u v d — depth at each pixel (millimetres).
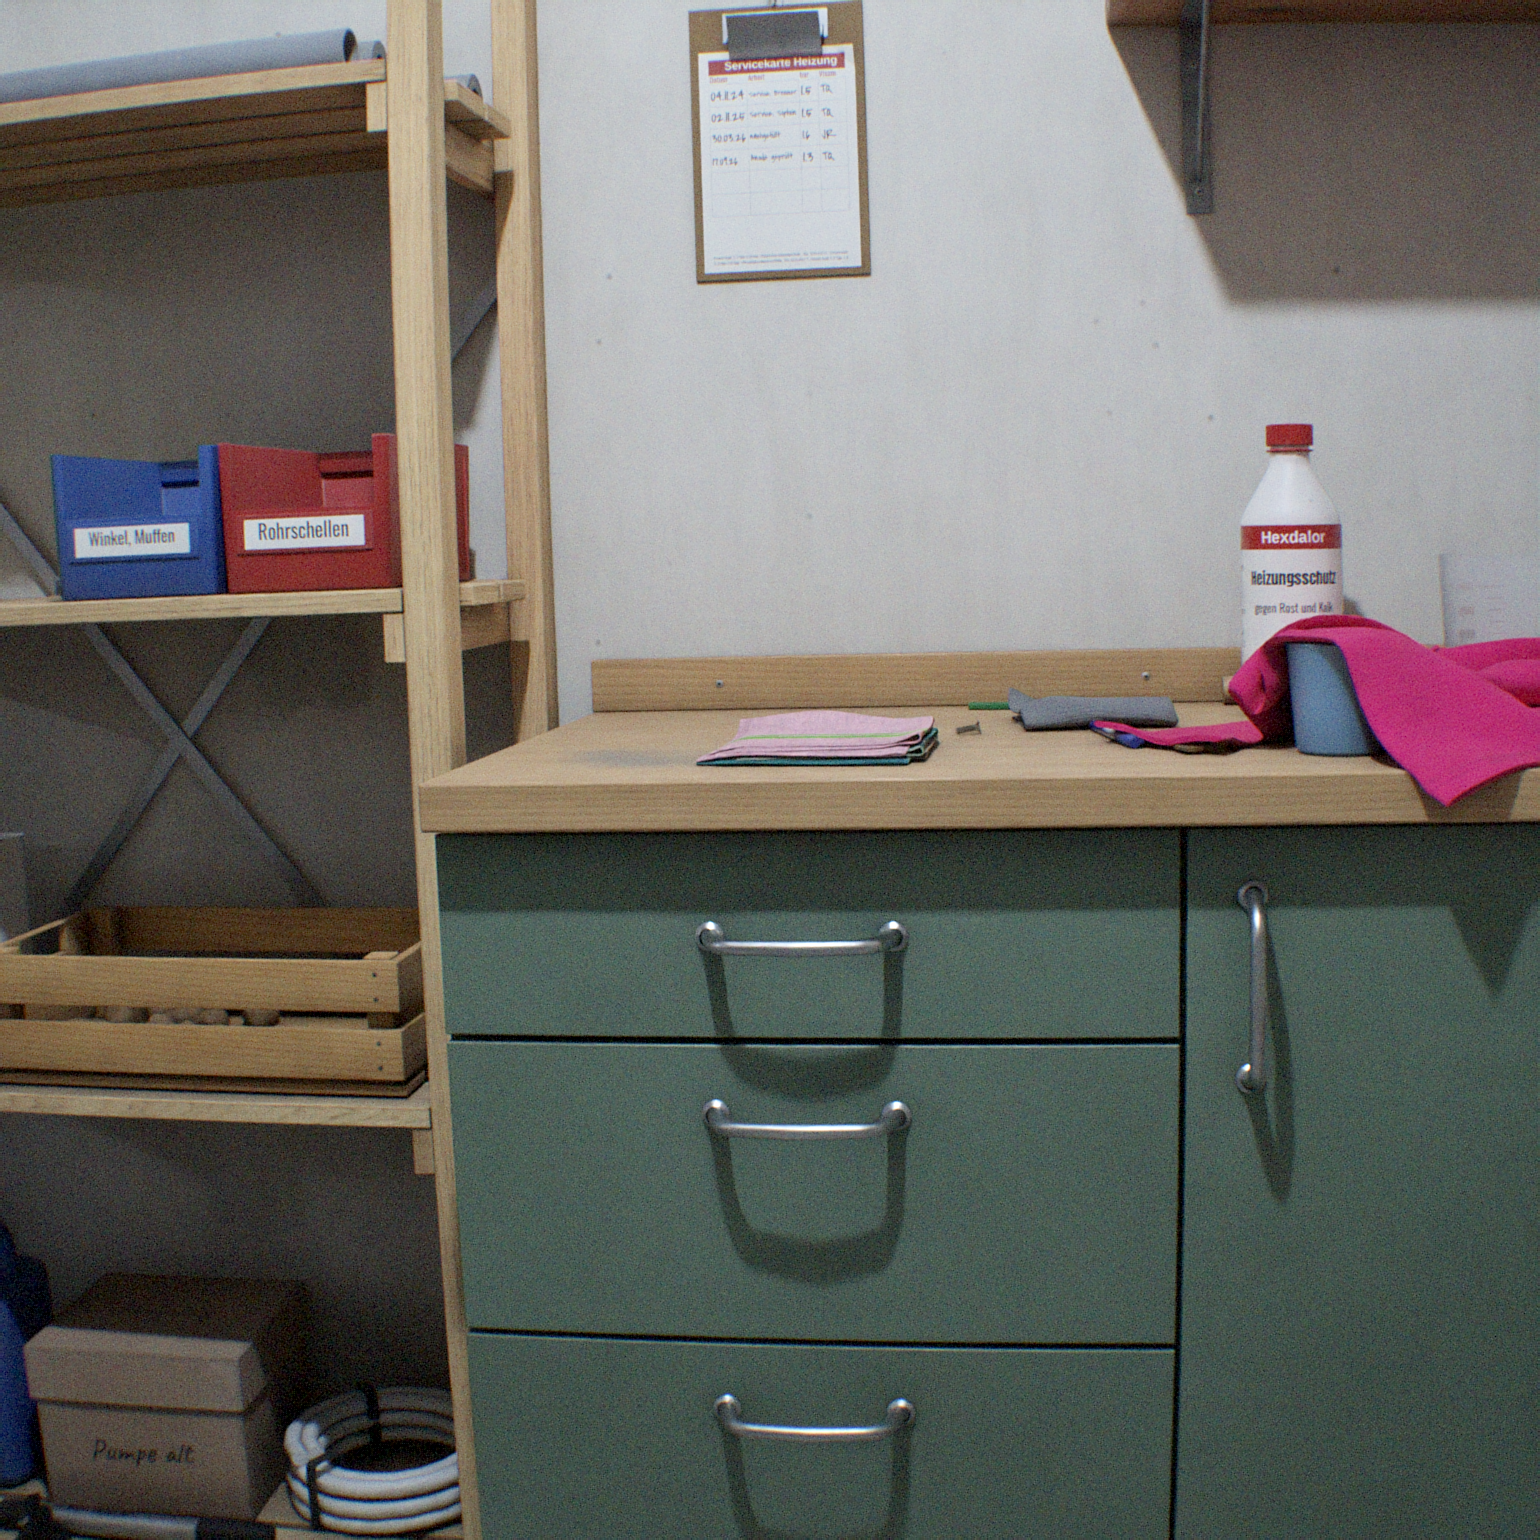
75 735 1973
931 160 1788
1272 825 1309
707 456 1849
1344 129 1732
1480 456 1750
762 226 1812
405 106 1488
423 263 1501
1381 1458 1341
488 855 1378
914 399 1817
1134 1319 1354
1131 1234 1347
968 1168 1357
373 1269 1997
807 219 1805
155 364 1914
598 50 1817
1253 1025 1274
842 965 1352
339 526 1573
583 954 1377
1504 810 1251
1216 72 1741
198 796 1961
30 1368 1747
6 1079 1659
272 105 1547
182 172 1798
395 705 1921
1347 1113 1316
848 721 1514
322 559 1582
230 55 1531
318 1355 2019
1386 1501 1345
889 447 1825
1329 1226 1327
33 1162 2040
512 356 1809
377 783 1933
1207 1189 1336
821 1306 1384
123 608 1569
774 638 1861
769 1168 1377
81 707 1968
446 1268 1598
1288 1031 1315
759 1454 1405
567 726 1741
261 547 1585
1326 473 1772
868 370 1819
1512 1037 1294
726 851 1354
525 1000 1387
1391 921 1297
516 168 1787
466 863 1381
